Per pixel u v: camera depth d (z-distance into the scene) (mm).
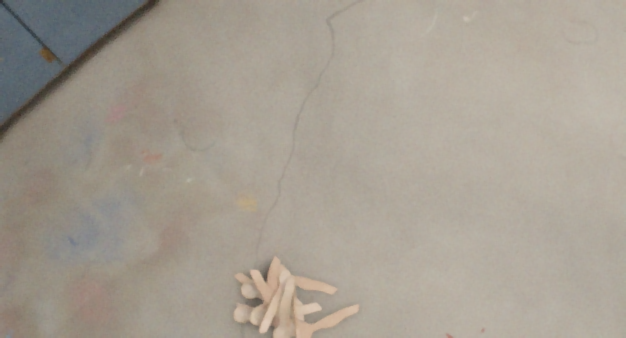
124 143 1069
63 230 1018
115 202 1034
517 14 1149
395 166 1050
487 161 1051
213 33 1139
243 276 986
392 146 1062
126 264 999
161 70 1115
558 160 1050
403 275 989
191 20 1149
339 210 1026
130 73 1114
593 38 1133
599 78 1103
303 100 1091
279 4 1158
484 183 1038
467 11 1151
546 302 969
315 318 969
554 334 951
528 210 1021
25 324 964
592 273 983
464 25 1140
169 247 1008
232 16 1151
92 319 968
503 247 1001
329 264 997
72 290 984
